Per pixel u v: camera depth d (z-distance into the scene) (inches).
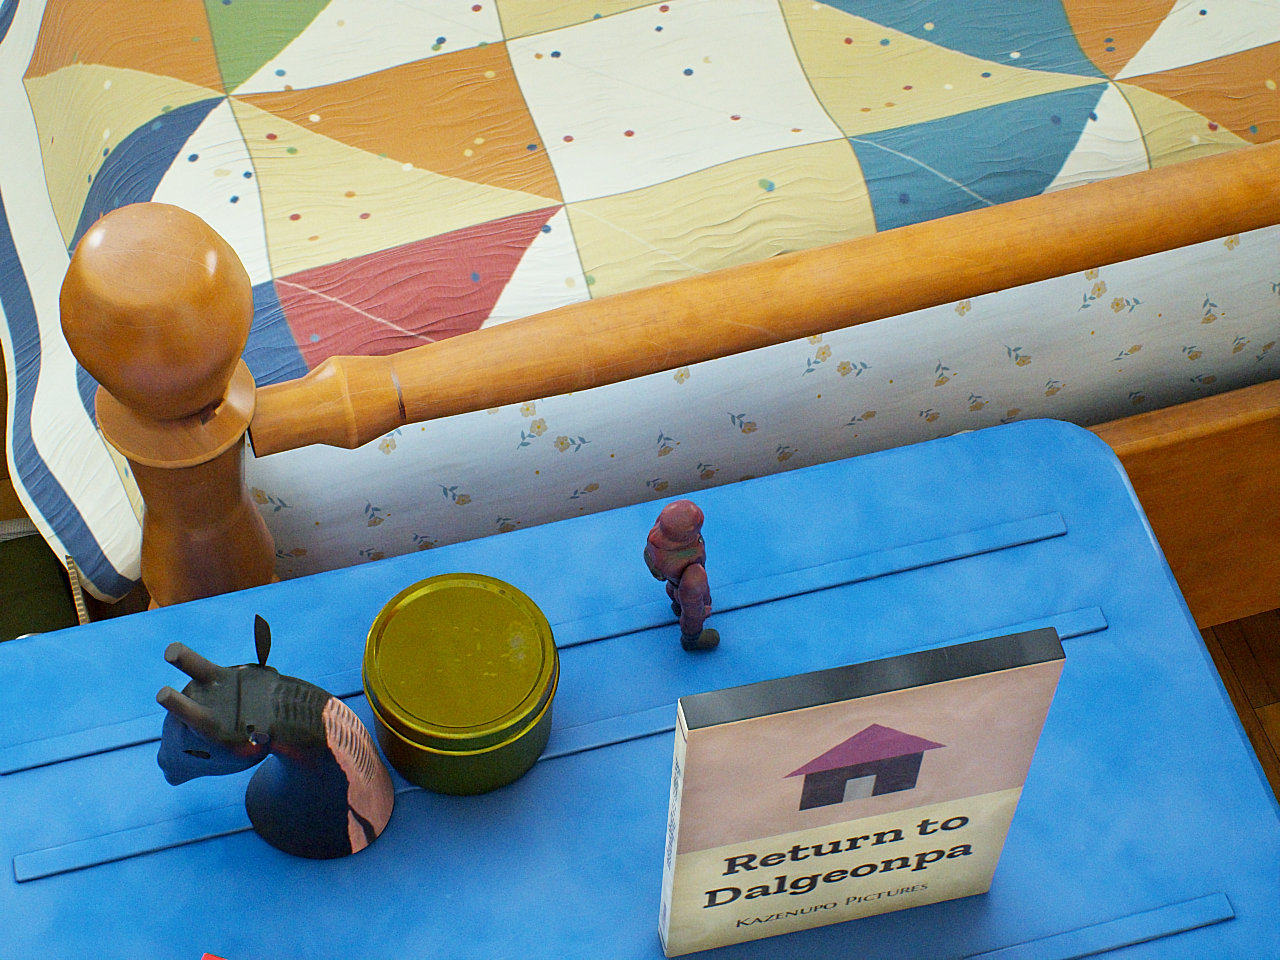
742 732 34.76
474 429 53.16
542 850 41.57
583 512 55.66
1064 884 41.50
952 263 49.32
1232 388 60.04
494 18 57.38
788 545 44.92
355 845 41.27
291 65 56.33
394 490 53.36
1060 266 50.05
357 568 44.44
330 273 52.93
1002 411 57.81
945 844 39.38
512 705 40.50
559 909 41.01
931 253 49.24
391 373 47.44
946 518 45.32
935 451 46.11
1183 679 43.67
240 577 49.52
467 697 40.55
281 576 54.70
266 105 55.60
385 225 53.79
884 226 54.06
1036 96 55.61
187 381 43.26
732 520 45.17
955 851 39.69
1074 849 41.85
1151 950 40.92
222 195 54.34
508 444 53.52
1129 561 44.94
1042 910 41.24
